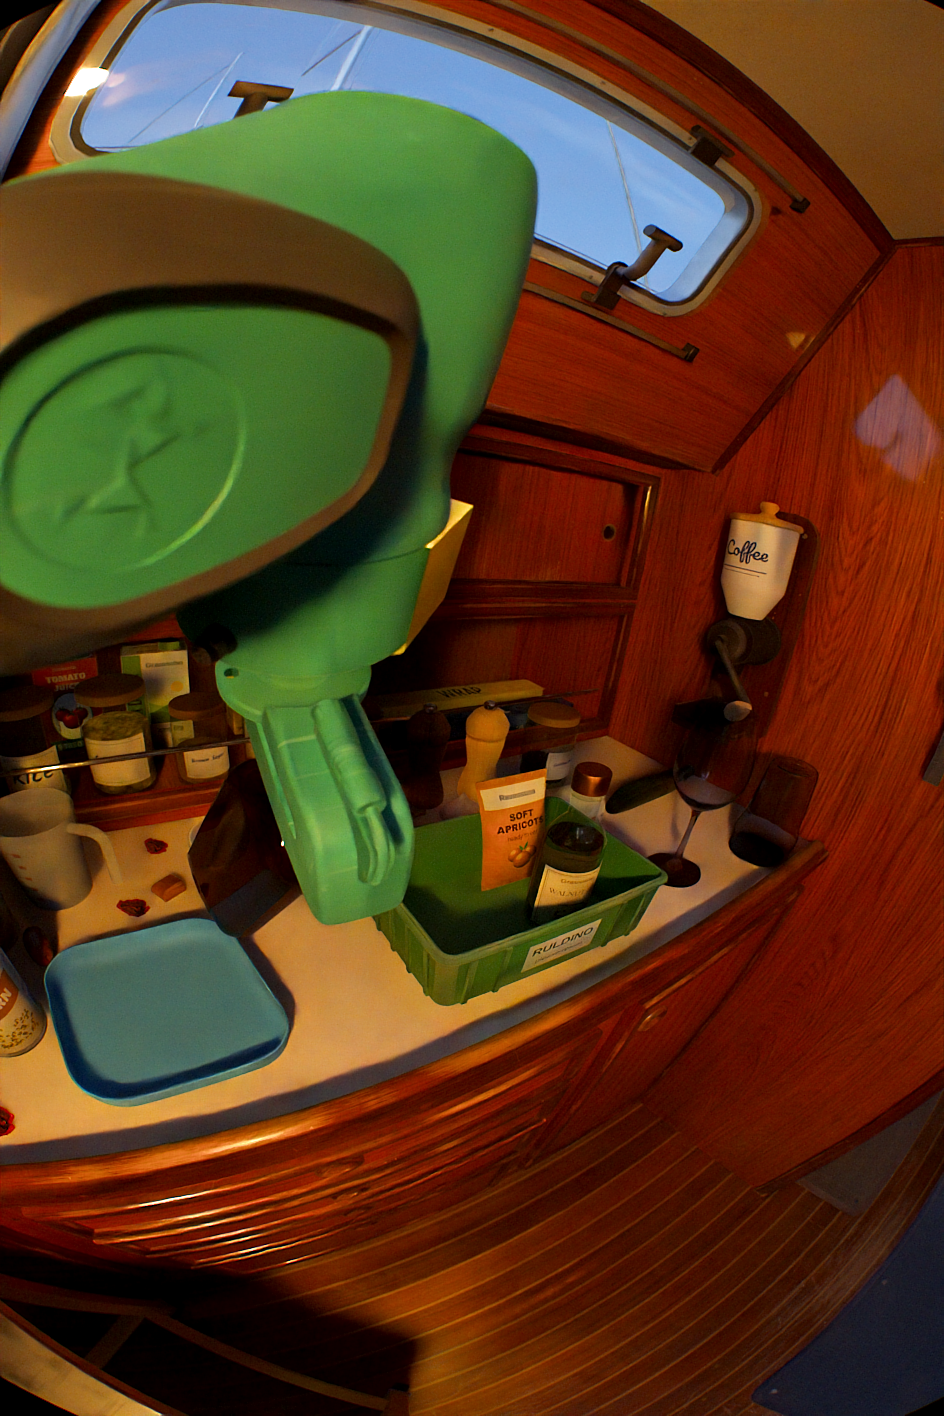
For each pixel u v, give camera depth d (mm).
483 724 676
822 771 671
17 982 261
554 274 376
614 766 871
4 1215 155
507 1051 328
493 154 64
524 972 426
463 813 637
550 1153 768
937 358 416
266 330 53
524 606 734
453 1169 458
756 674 724
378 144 52
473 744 691
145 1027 312
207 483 66
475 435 584
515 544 733
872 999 600
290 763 174
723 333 495
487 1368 303
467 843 557
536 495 717
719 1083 829
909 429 483
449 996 386
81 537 55
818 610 647
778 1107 714
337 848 164
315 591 141
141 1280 307
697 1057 875
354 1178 322
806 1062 680
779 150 252
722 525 738
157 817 565
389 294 67
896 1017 563
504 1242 631
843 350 512
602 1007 387
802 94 160
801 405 589
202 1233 263
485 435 605
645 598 877
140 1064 278
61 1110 213
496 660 1153
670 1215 685
